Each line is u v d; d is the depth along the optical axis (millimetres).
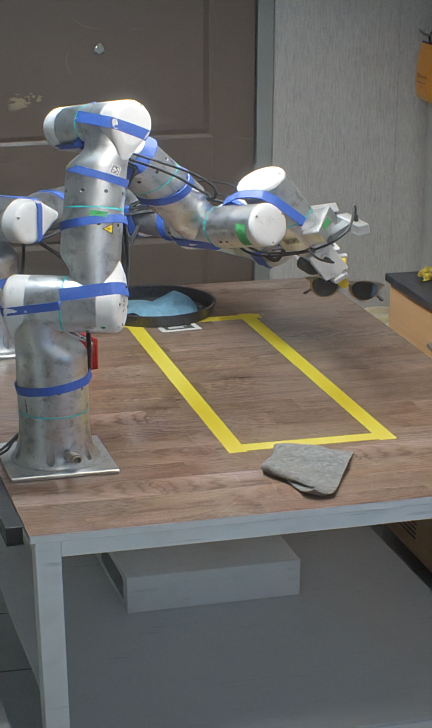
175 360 3669
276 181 3169
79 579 3755
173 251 4670
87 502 2903
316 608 3617
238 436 3217
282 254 3290
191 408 3370
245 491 2953
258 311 4036
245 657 3400
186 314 3900
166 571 3587
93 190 2904
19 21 4286
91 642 3462
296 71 4528
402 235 4820
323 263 3311
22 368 2970
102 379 3544
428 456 3116
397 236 4818
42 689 2931
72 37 4338
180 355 3703
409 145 4704
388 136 4676
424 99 4516
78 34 4339
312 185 4685
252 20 4437
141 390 3476
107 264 2912
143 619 3565
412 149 4712
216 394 3452
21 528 2815
